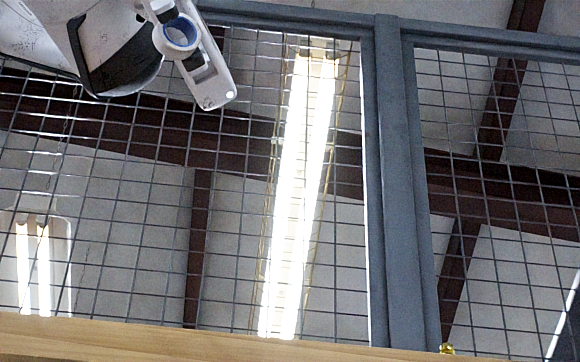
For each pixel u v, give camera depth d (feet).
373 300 5.926
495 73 13.441
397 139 6.880
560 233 13.338
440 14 13.083
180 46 3.196
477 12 13.031
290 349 2.591
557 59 7.876
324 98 10.557
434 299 5.981
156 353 2.539
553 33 13.025
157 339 2.570
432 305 5.946
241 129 13.904
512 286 15.335
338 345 2.616
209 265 16.081
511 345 15.991
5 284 11.647
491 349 16.109
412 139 6.988
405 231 6.270
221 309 16.538
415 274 6.025
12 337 2.528
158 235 15.863
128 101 13.960
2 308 11.815
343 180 13.379
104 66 3.901
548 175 13.626
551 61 7.888
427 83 13.658
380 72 7.391
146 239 15.921
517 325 15.742
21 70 13.964
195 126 13.848
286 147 10.940
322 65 10.522
